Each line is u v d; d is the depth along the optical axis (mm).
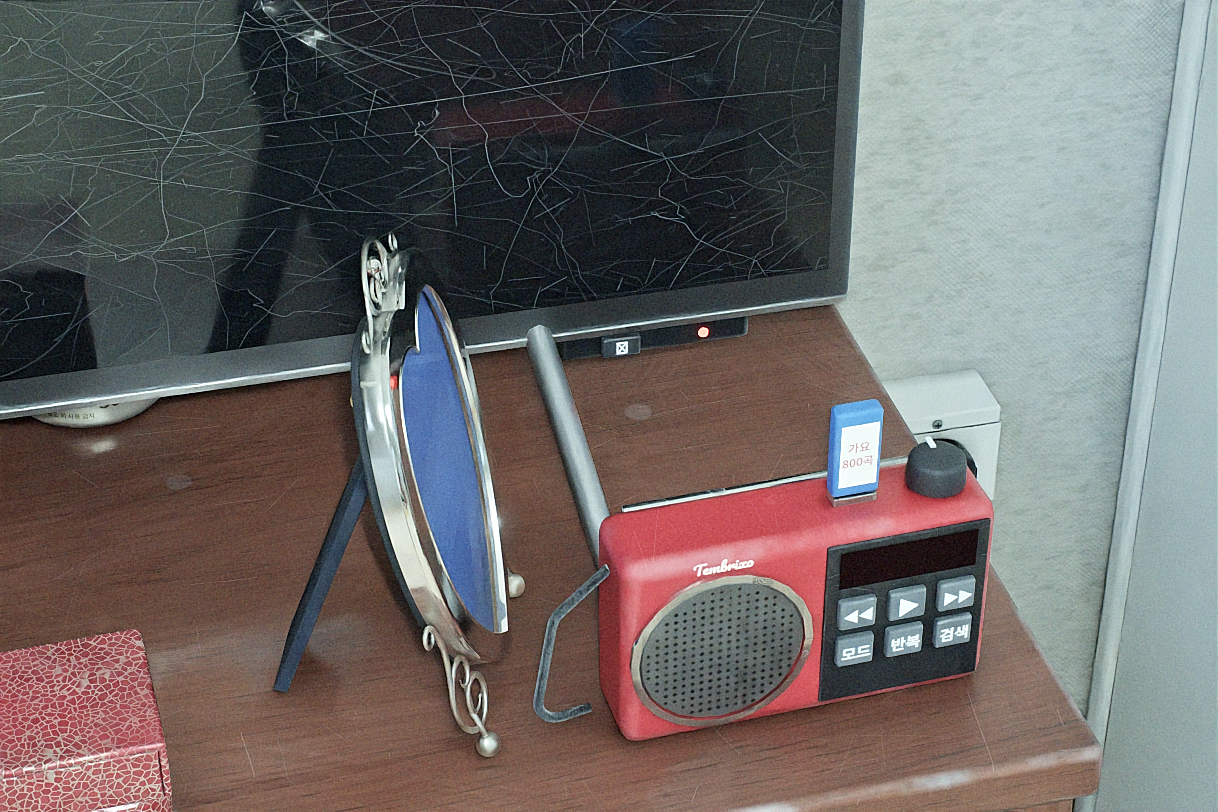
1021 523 1430
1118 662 1369
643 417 1103
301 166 964
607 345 1044
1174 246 1235
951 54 1249
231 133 949
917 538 911
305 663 970
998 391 1373
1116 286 1354
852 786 914
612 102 982
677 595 893
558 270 1018
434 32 947
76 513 1047
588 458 1010
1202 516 1239
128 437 1091
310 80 945
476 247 1003
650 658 906
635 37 969
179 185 956
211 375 1006
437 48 951
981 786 923
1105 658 1387
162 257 971
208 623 989
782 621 914
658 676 911
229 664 969
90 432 1094
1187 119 1198
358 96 954
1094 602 1478
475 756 928
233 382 1009
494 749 922
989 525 918
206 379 1007
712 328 1056
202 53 929
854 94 1008
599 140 990
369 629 986
